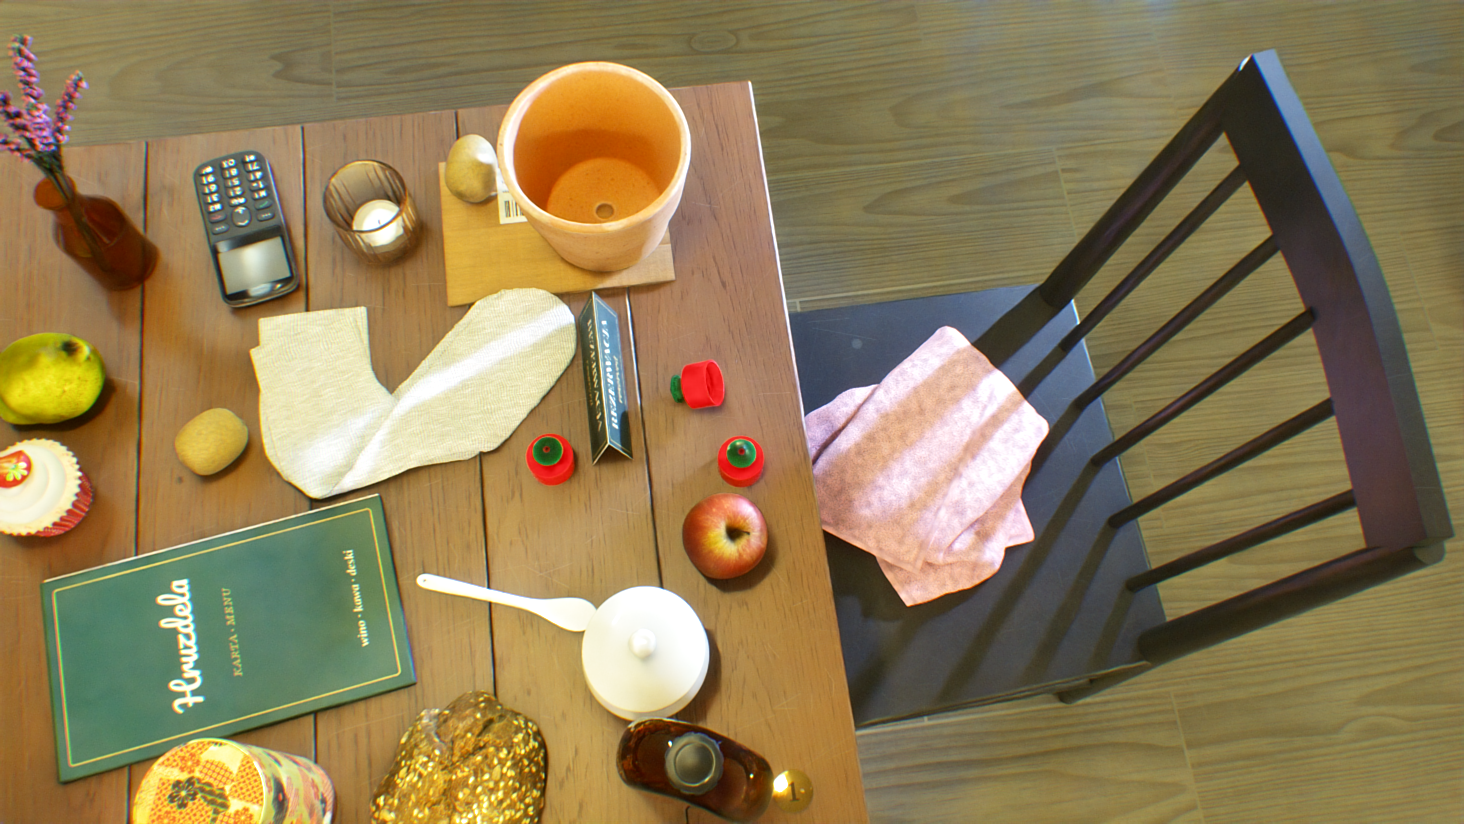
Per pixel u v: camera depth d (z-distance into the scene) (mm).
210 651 895
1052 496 1262
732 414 975
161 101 1901
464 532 937
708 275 1015
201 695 885
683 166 918
